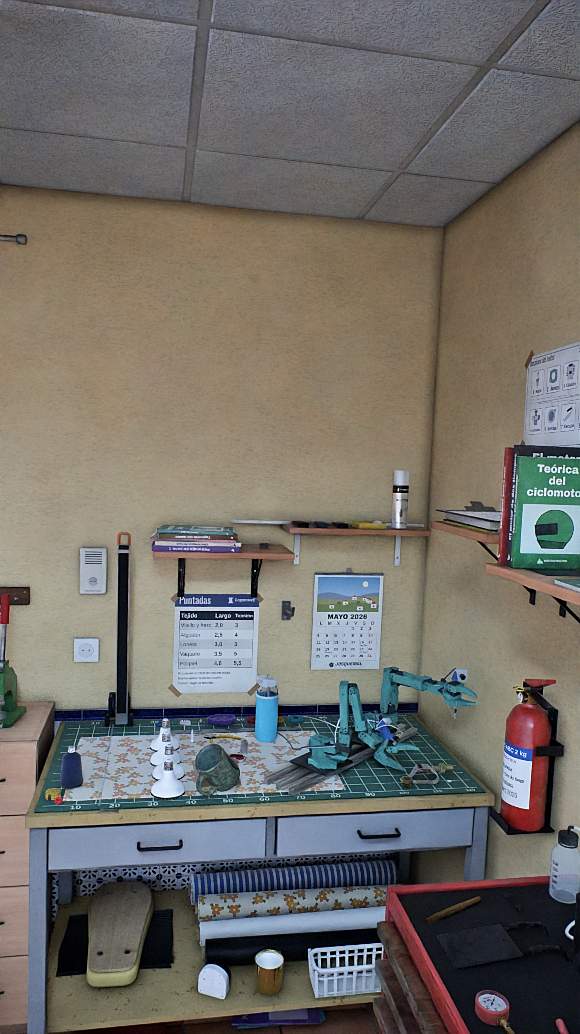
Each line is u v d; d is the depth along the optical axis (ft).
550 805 6.032
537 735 5.831
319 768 7.083
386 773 7.253
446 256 8.577
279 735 8.118
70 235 7.974
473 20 4.575
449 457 8.342
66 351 8.073
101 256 8.049
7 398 8.009
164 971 7.291
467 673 7.720
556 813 5.958
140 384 8.243
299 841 6.624
